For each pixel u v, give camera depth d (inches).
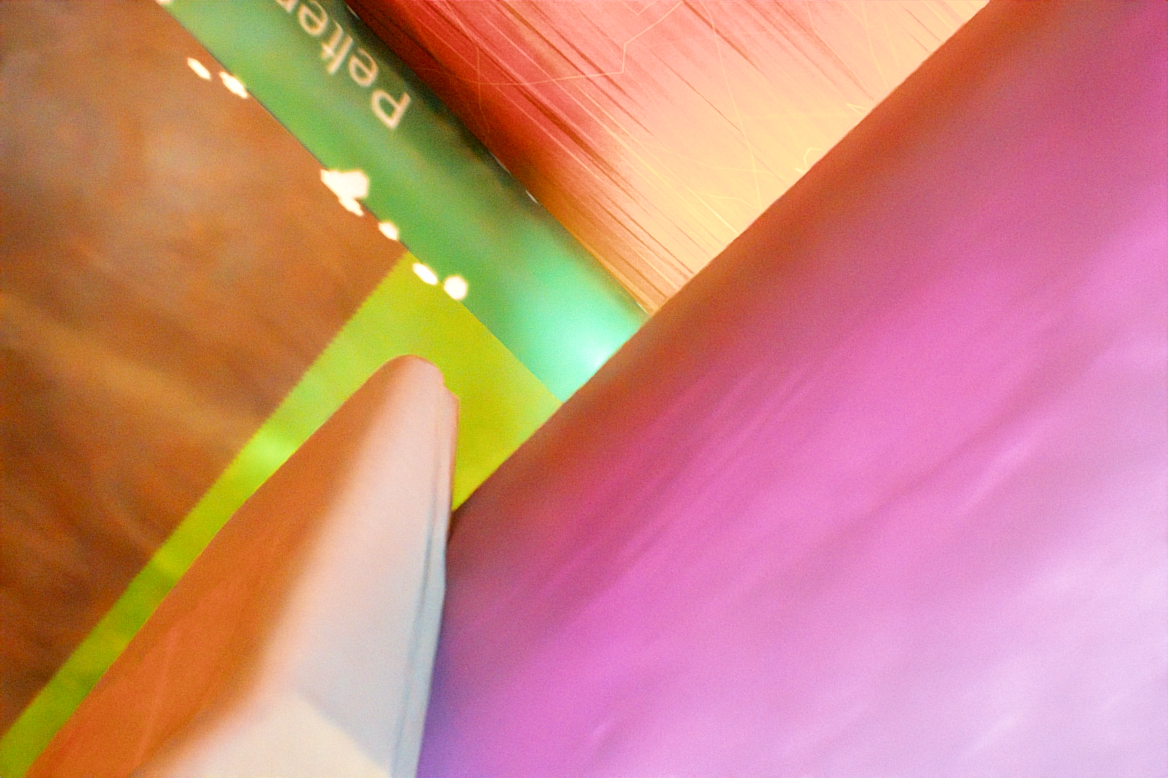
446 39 10.52
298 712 3.68
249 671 3.71
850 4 9.71
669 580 3.83
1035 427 3.49
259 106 10.16
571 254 10.88
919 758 3.60
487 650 4.05
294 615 3.85
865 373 3.68
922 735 3.60
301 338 11.09
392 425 4.41
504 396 10.91
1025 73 3.68
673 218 10.81
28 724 14.21
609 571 3.92
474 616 4.10
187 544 12.47
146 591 12.88
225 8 10.03
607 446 4.05
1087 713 3.50
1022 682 3.52
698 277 4.23
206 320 11.21
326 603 3.91
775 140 10.32
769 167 10.43
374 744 3.75
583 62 10.36
